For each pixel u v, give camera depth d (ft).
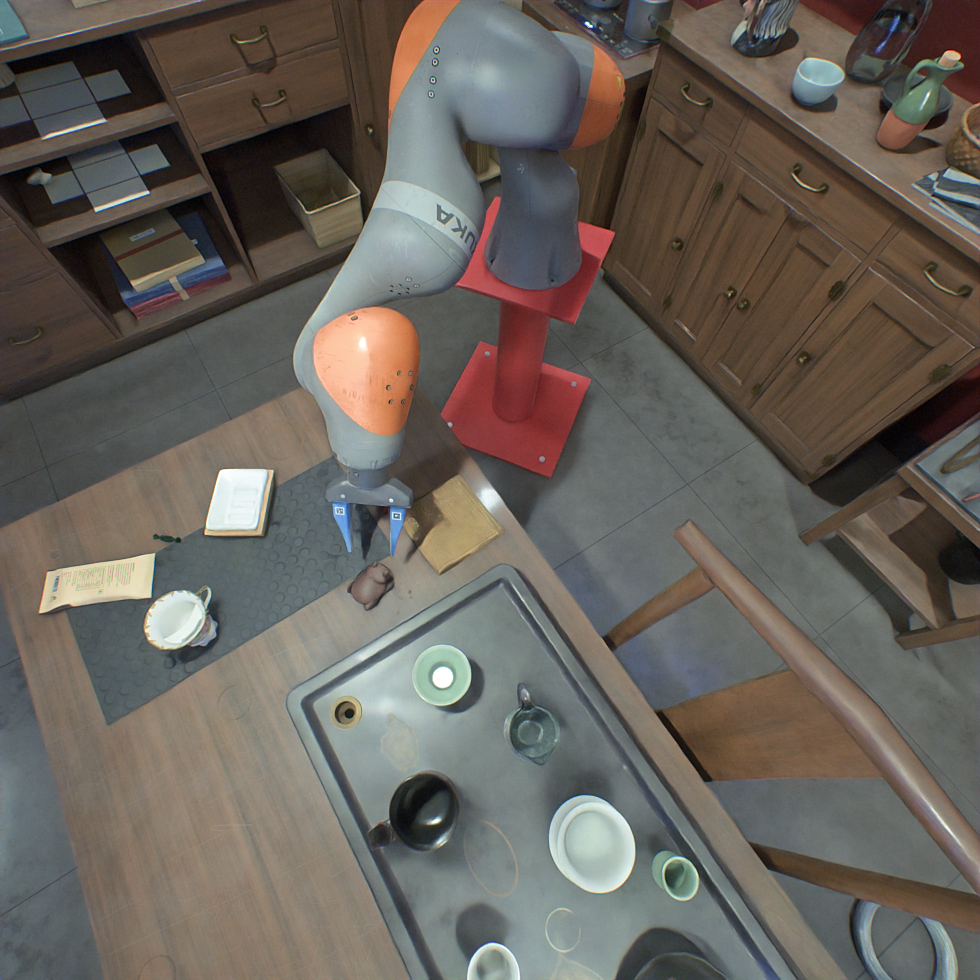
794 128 4.082
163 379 6.369
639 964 2.146
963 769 4.707
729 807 4.556
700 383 6.445
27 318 5.526
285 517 3.082
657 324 6.674
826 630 5.207
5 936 4.143
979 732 4.836
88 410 6.171
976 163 3.646
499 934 2.181
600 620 5.227
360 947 2.261
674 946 2.172
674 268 5.848
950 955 4.072
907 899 1.916
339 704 2.556
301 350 2.203
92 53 5.220
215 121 5.060
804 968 2.254
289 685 2.705
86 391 6.282
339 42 5.111
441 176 1.991
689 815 2.482
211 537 3.025
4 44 4.010
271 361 6.499
